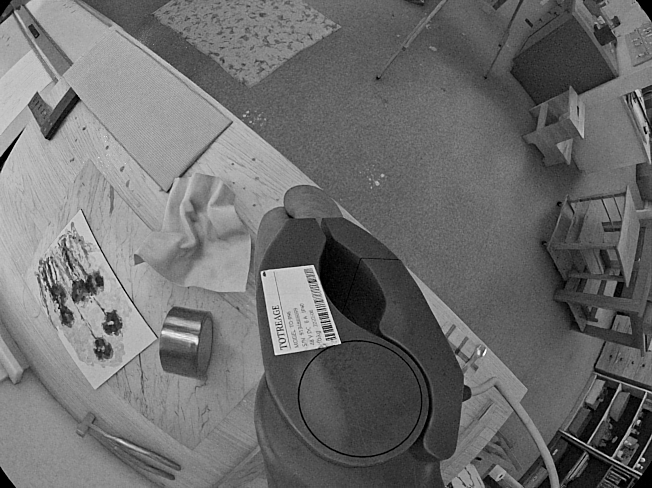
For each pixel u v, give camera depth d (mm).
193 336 278
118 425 324
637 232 998
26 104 313
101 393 322
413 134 1402
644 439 734
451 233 1431
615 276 1062
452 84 1467
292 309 88
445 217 1425
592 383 1716
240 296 373
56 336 308
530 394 1586
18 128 302
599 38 735
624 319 1720
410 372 75
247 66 1248
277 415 71
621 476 639
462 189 1451
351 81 1346
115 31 325
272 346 77
